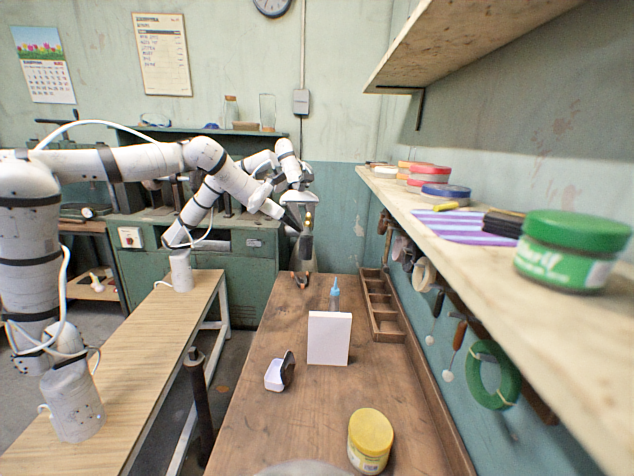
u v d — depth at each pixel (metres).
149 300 1.297
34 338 0.527
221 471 0.573
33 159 0.442
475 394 0.422
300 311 1.111
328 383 0.790
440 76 0.757
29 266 0.465
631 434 0.110
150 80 1.714
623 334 0.170
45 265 0.483
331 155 1.850
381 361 0.877
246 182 0.690
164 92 1.736
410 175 0.615
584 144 0.343
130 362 0.946
